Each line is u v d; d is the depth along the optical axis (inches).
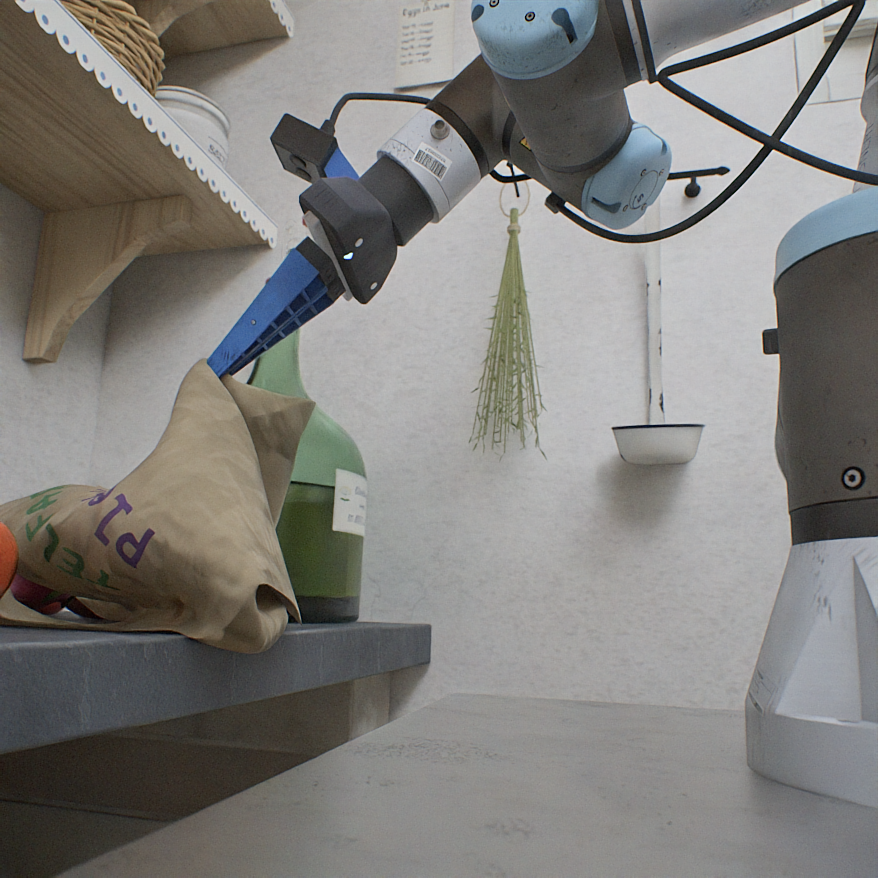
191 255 39.72
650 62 15.21
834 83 32.63
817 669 10.06
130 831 29.45
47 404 36.10
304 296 20.27
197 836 6.95
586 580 31.21
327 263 19.77
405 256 36.41
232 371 20.73
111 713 13.23
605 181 18.65
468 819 7.84
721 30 15.19
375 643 25.69
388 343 35.76
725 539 30.14
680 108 34.28
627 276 33.36
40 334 34.52
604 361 32.85
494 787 9.29
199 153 31.71
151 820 29.37
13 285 34.27
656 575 30.55
